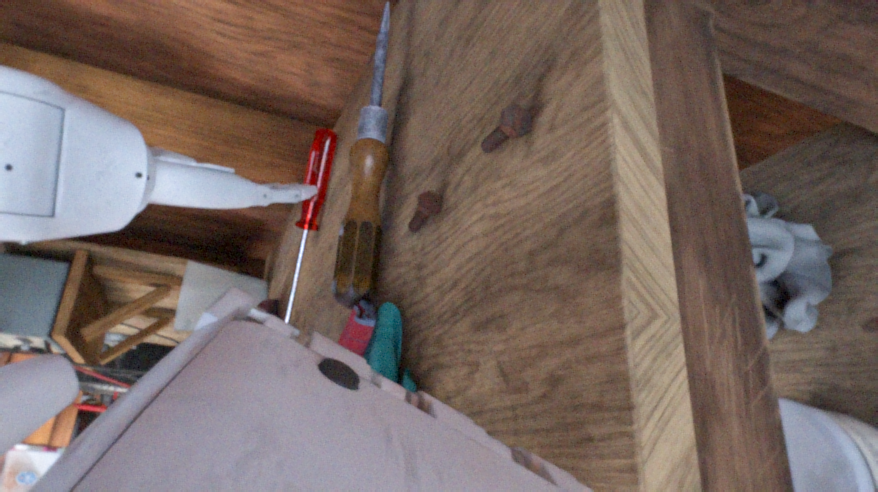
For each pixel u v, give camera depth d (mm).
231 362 60
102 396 3054
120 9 603
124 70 698
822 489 366
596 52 180
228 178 449
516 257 202
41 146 339
